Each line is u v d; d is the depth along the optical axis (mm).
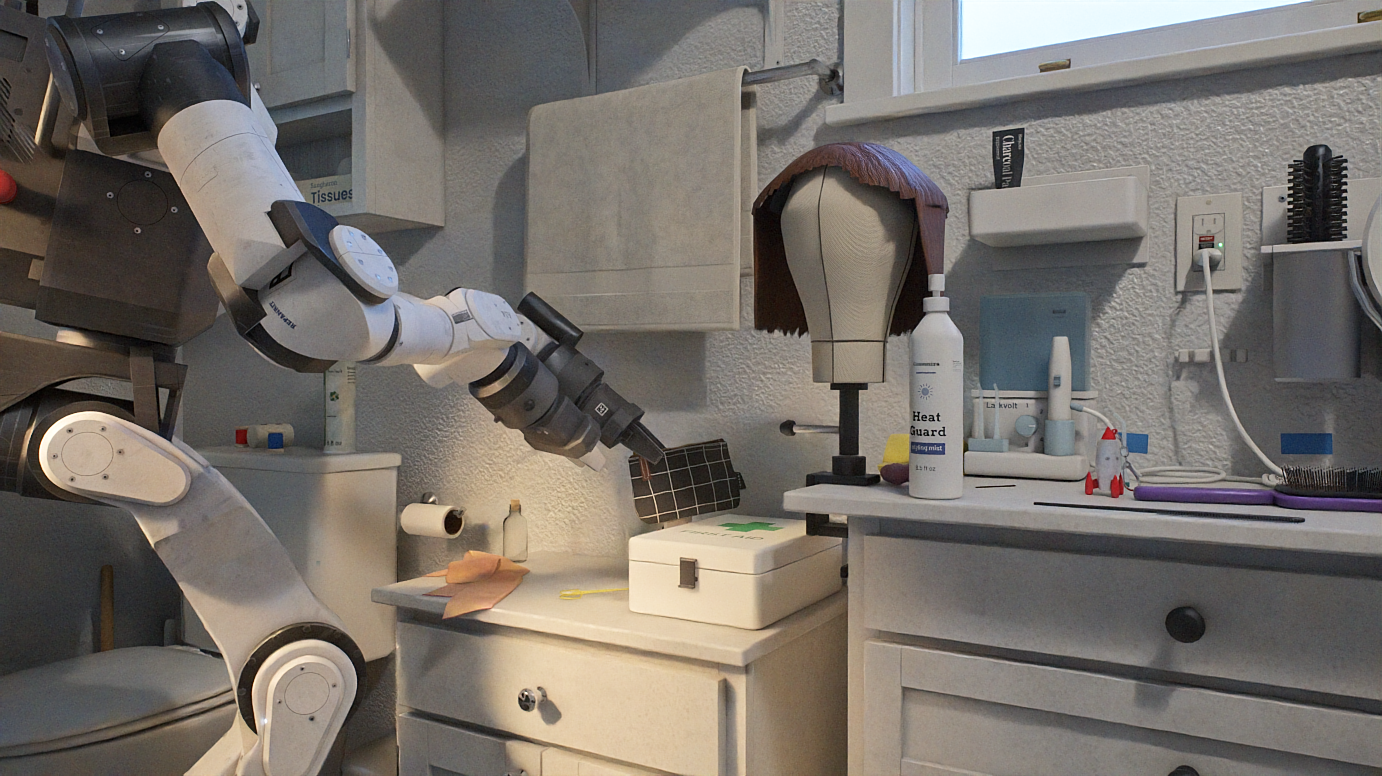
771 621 1169
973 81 1370
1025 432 1149
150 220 1009
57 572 2014
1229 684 857
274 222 844
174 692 1509
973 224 1179
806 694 1245
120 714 1425
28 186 976
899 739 994
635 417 1333
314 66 1688
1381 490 862
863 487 1050
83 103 861
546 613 1229
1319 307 1013
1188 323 1170
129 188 996
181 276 1032
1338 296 1008
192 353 2220
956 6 1386
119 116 895
